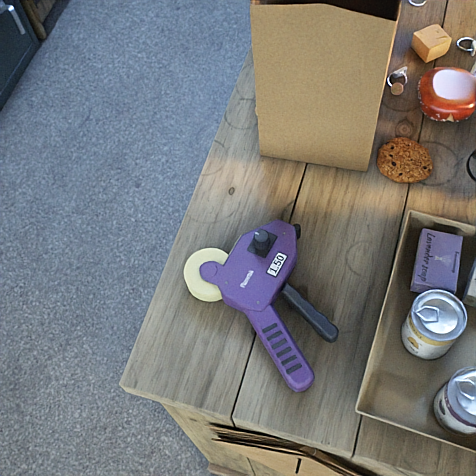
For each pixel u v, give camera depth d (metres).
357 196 0.920
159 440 1.673
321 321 0.804
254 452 0.950
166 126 2.183
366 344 0.813
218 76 2.273
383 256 0.871
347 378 0.794
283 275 0.835
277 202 0.927
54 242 1.997
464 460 0.736
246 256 0.851
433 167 0.927
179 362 0.823
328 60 0.766
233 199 0.936
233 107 1.021
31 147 2.190
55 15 2.502
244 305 0.819
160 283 0.880
